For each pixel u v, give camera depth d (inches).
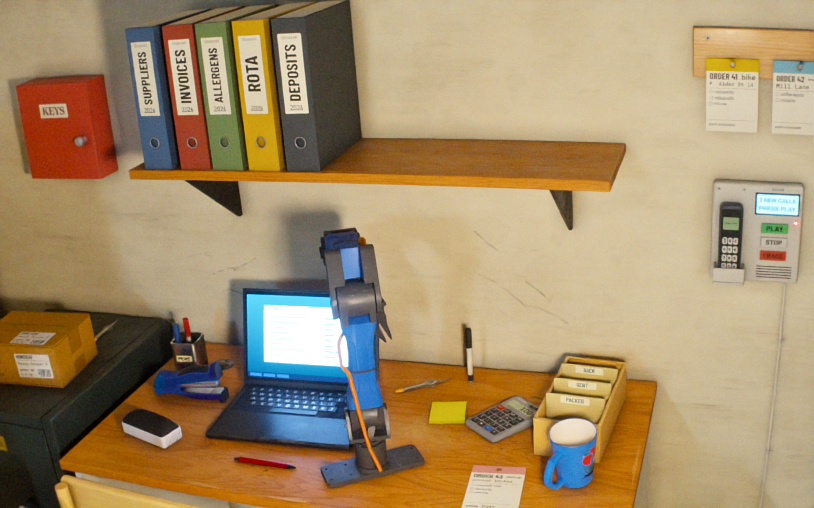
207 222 93.93
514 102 79.71
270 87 74.86
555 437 71.21
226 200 89.07
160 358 97.52
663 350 83.76
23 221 101.88
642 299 82.62
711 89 73.07
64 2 89.77
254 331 87.81
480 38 78.54
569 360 82.90
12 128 97.62
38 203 100.19
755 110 72.52
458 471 74.10
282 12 76.13
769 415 82.74
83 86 88.82
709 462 86.41
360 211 88.12
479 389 85.75
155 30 76.57
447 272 87.66
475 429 79.04
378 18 80.63
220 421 82.40
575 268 83.55
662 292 81.78
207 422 83.60
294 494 72.71
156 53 77.01
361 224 88.59
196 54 76.05
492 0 76.99
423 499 71.02
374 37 81.39
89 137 90.79
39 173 94.50
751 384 82.22
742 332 80.73
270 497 72.51
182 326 99.88
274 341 87.37
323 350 86.20
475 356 90.02
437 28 79.36
